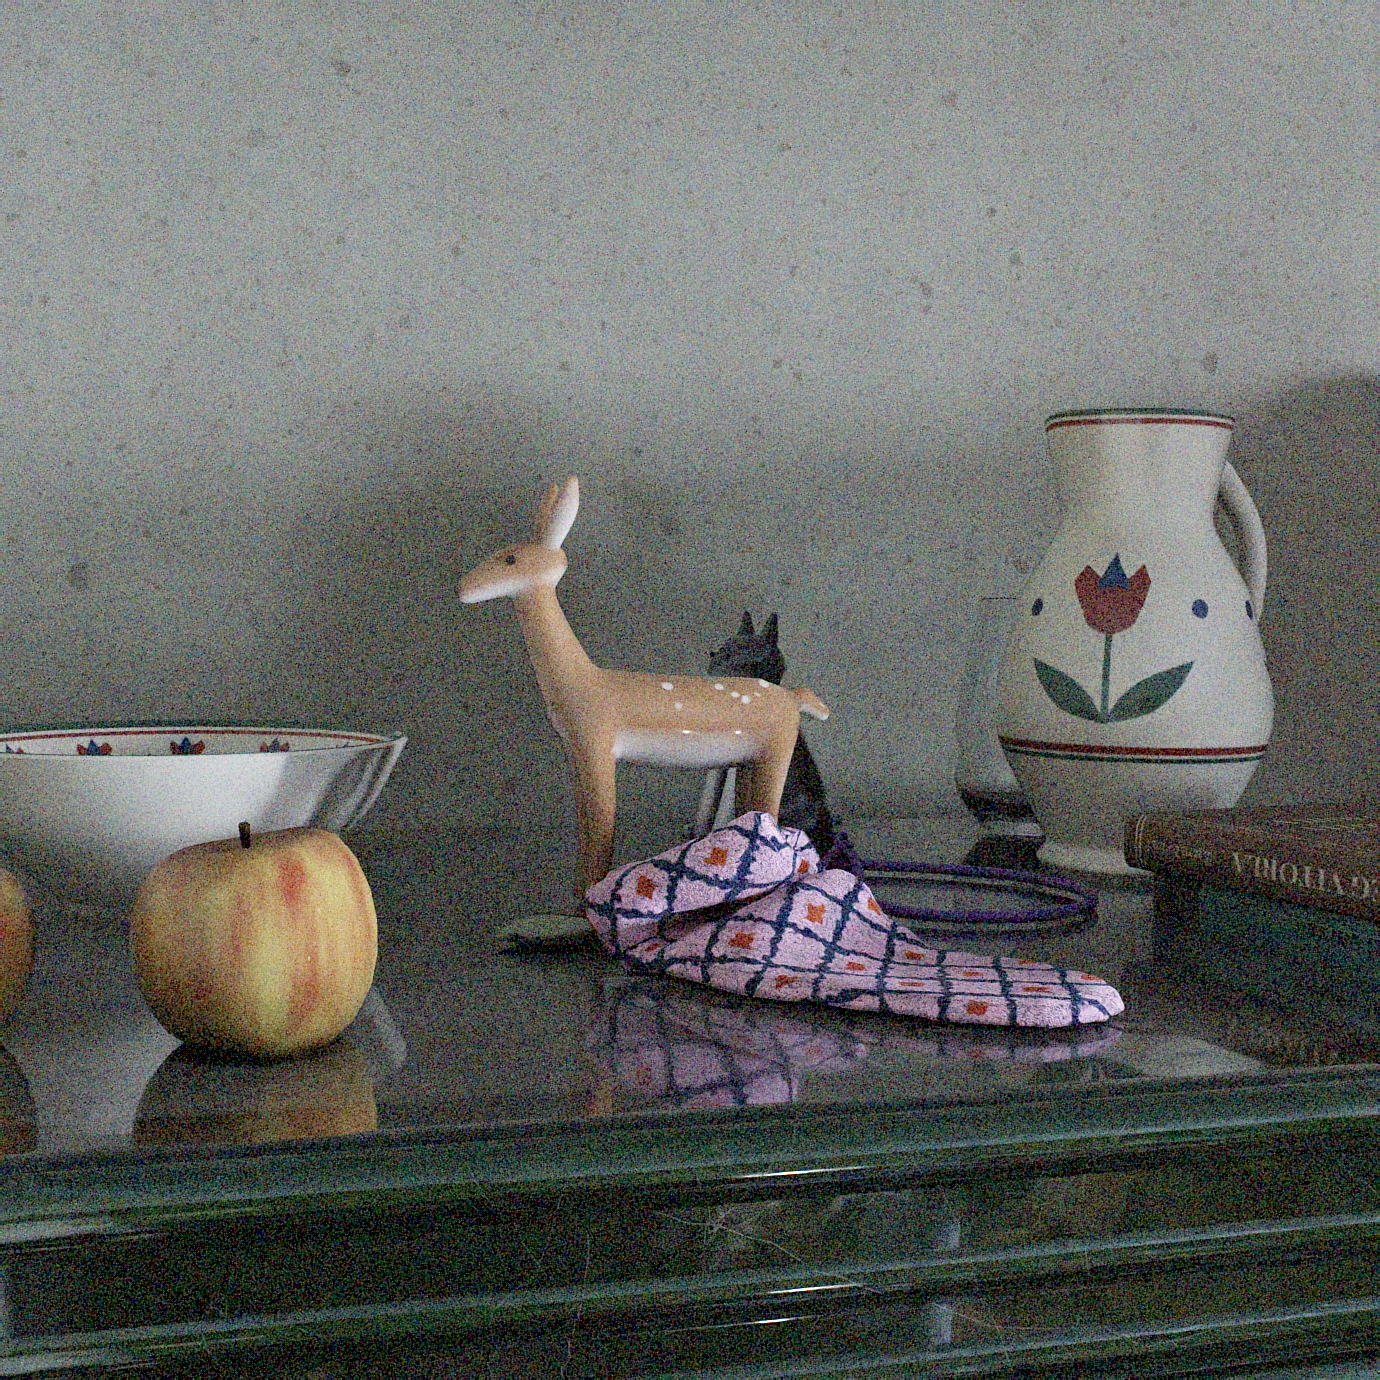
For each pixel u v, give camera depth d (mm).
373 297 991
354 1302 379
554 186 1015
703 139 1038
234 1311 372
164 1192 364
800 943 539
